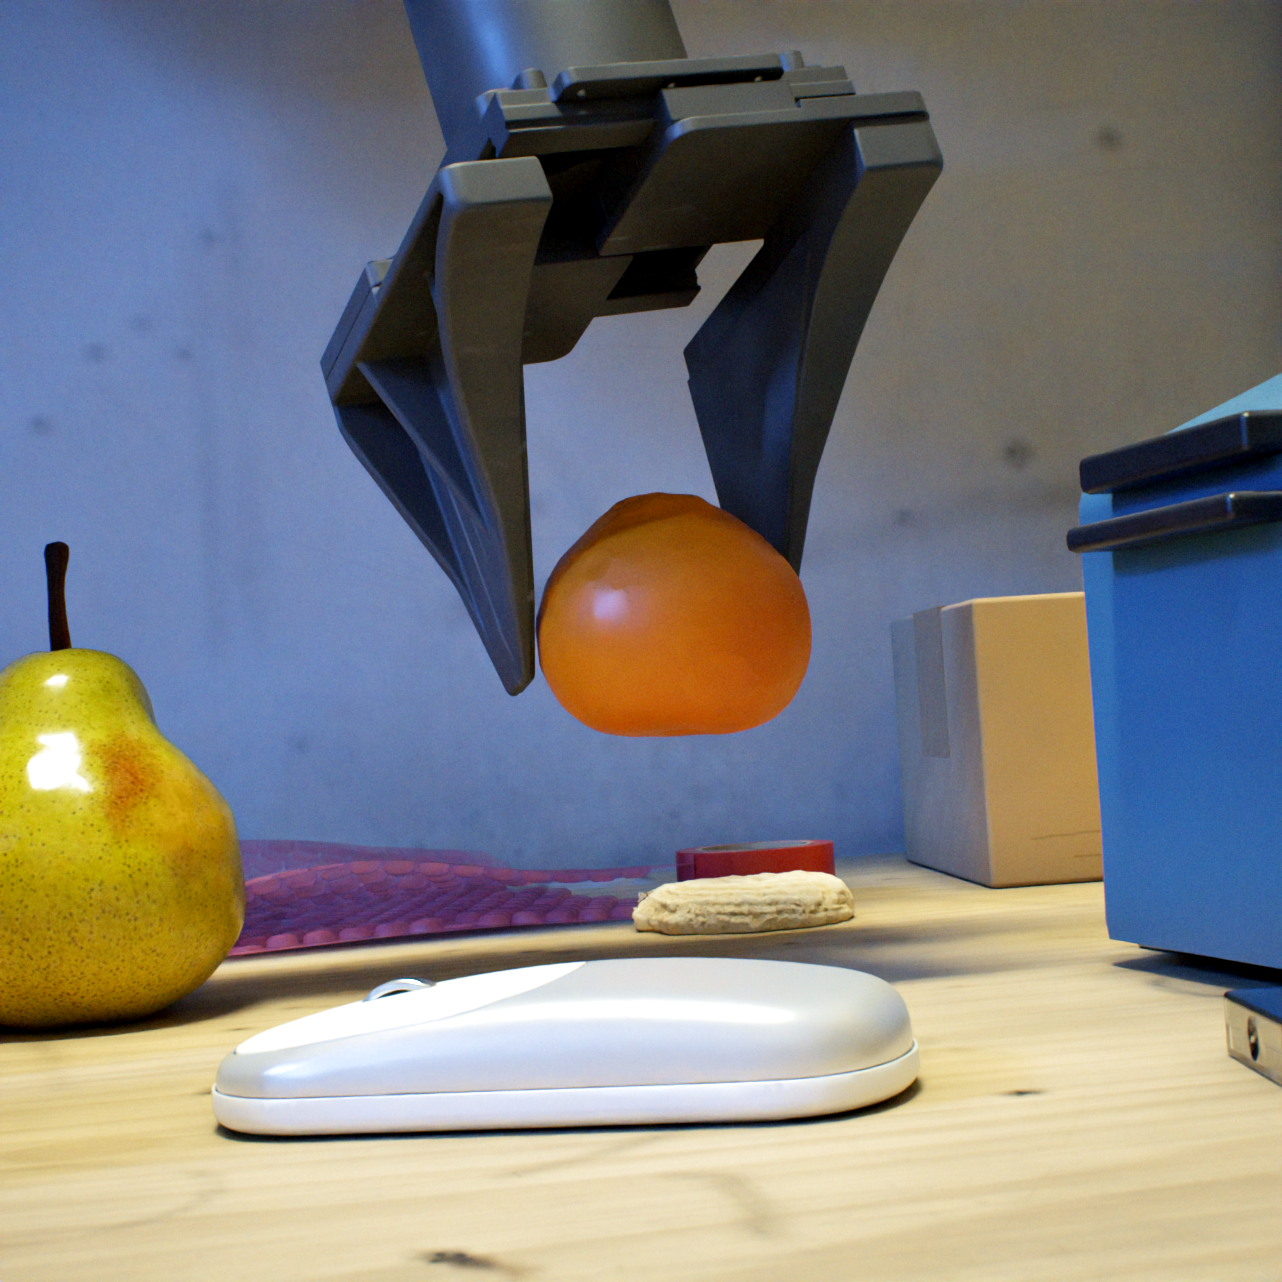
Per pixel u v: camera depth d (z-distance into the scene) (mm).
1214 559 456
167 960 515
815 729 958
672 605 494
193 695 910
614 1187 306
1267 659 438
